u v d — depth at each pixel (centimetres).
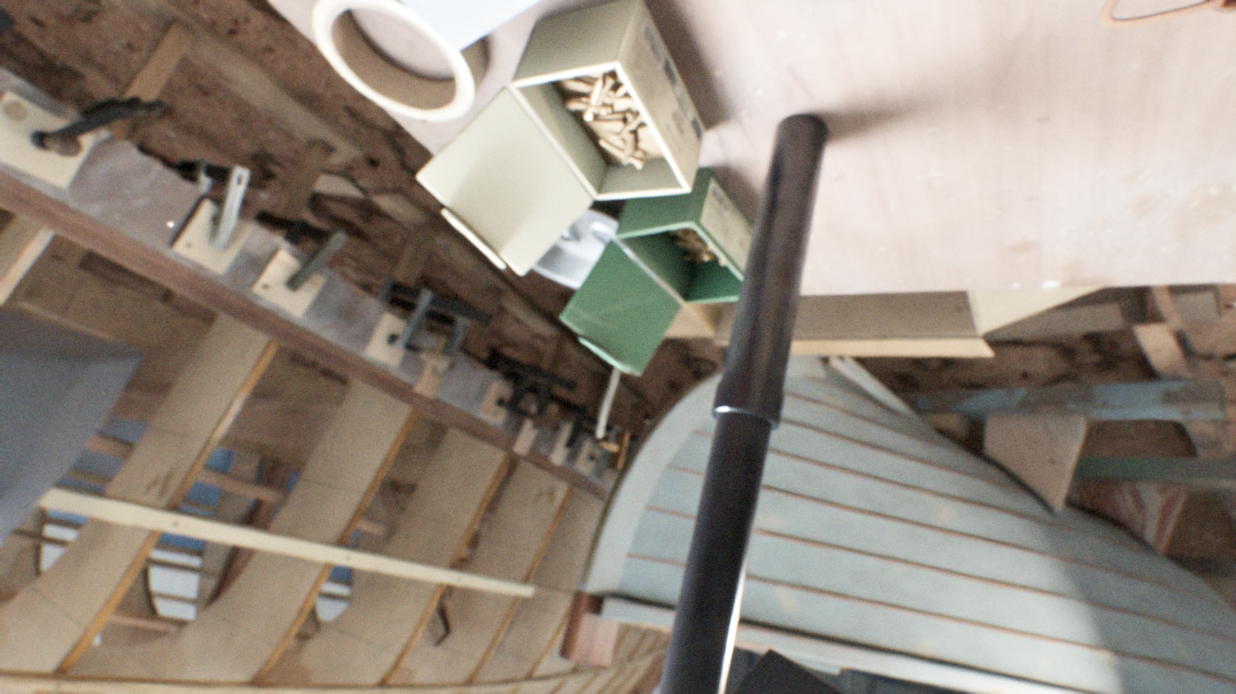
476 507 202.5
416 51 40.6
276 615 165.0
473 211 37.4
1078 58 29.9
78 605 133.6
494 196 37.7
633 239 47.5
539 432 202.1
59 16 172.0
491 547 248.0
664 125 35.5
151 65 150.8
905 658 111.8
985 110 33.8
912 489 142.0
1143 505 206.1
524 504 248.5
